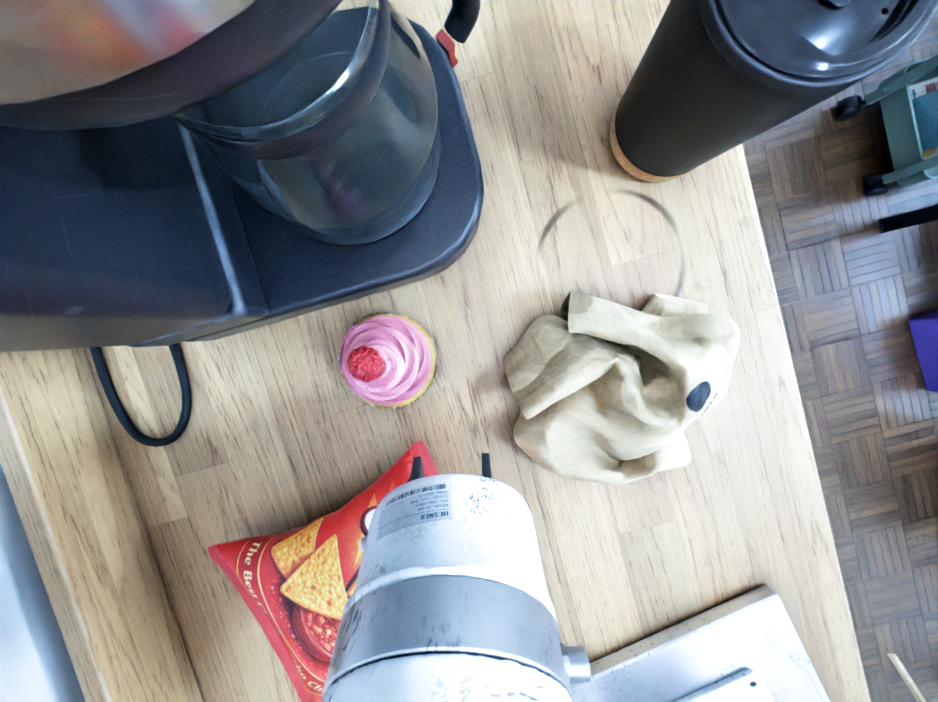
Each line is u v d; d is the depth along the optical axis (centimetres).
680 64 16.7
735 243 27.1
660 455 24.3
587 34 26.4
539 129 26.9
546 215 27.3
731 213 26.9
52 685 24.5
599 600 29.1
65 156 13.3
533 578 13.6
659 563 28.7
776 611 27.4
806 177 112.2
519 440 25.7
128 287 14.5
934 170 103.7
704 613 28.6
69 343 16.8
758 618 27.4
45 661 24.4
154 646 27.8
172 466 29.3
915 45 109.1
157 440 28.6
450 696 9.1
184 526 29.6
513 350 27.4
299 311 25.5
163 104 6.6
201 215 20.0
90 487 26.5
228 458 29.1
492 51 26.6
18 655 23.3
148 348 28.7
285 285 24.5
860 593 120.0
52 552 23.6
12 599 23.7
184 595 29.9
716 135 18.8
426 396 28.4
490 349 28.0
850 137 111.2
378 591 11.9
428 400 28.4
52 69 5.2
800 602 28.7
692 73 16.4
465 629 10.4
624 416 24.9
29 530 23.5
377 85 13.9
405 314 28.0
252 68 6.7
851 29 14.2
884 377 115.4
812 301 114.5
